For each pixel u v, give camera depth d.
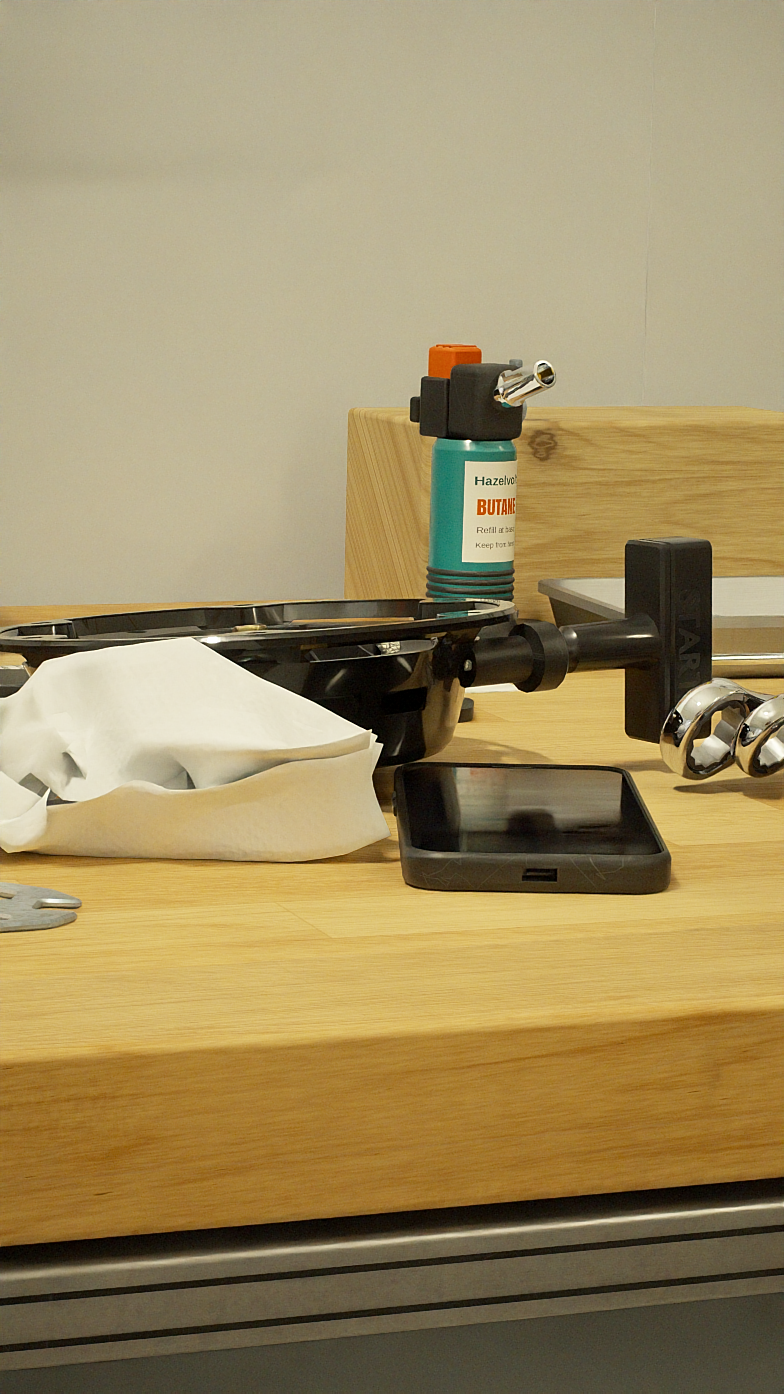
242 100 1.566
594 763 1.163
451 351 1.395
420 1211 0.831
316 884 0.956
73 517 1.566
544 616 1.508
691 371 1.663
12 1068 0.768
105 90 1.543
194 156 1.562
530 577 1.503
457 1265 0.819
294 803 0.980
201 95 1.559
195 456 1.582
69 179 1.543
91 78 1.540
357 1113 0.799
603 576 1.516
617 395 1.652
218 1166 0.789
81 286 1.552
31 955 0.862
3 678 1.286
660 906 0.938
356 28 1.580
